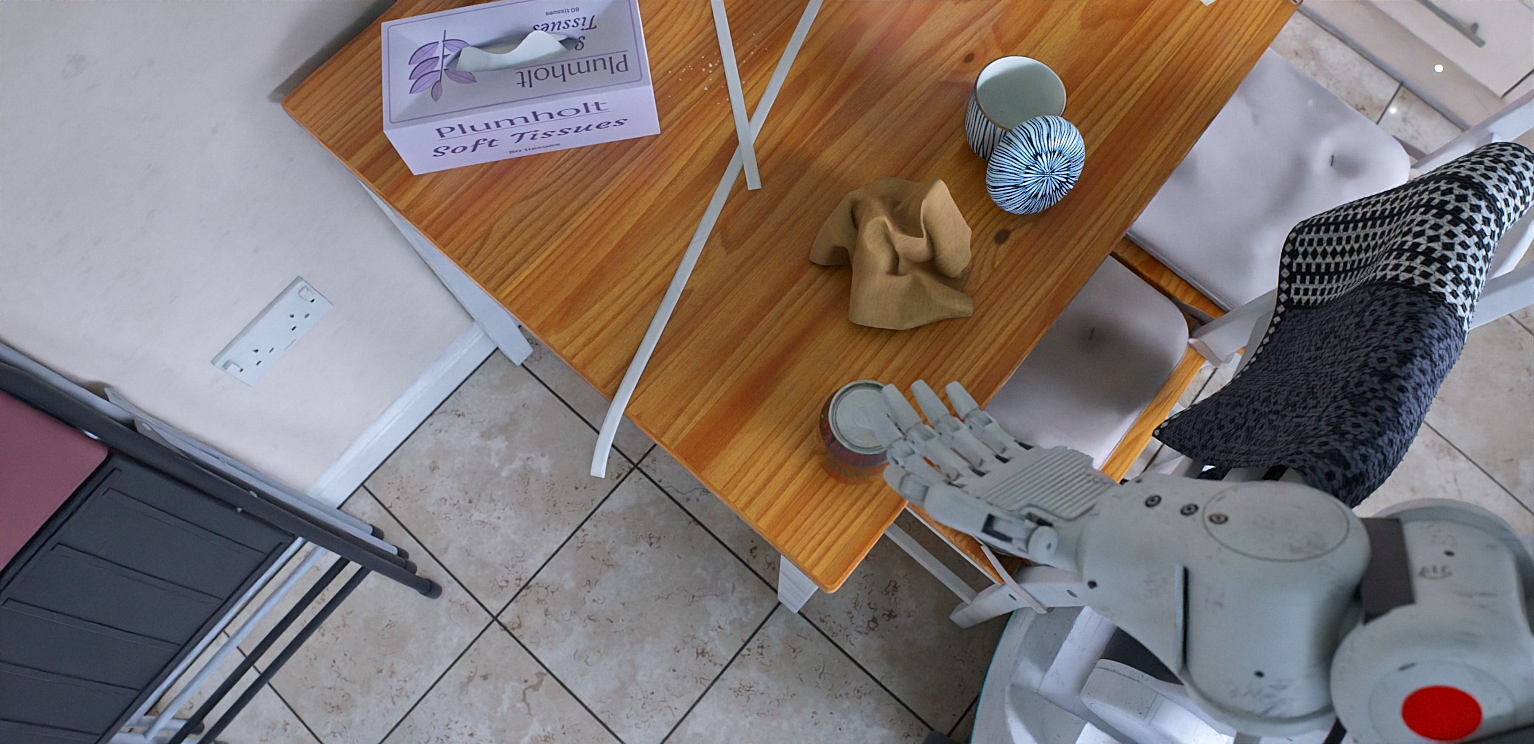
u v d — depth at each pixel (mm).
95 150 699
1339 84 1702
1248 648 353
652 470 1449
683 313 741
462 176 781
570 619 1375
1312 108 1100
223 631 1363
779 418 713
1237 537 355
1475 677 291
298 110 804
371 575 1394
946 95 810
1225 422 761
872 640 1367
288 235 965
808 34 831
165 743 1169
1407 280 623
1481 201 627
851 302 716
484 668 1351
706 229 765
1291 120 1095
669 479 1445
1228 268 1028
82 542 827
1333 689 332
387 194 776
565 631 1369
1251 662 355
